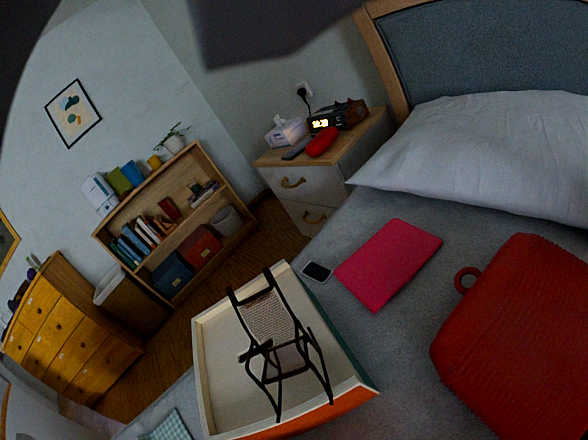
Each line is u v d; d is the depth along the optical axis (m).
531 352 0.078
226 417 0.153
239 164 1.909
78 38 0.838
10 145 0.692
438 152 0.300
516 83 0.307
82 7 0.711
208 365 0.216
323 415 0.147
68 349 0.809
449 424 0.108
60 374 0.720
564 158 0.130
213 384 0.191
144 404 0.819
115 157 1.298
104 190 1.109
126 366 1.102
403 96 0.605
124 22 1.037
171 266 1.418
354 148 0.638
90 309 1.012
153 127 1.432
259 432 0.127
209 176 1.712
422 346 0.193
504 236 0.218
